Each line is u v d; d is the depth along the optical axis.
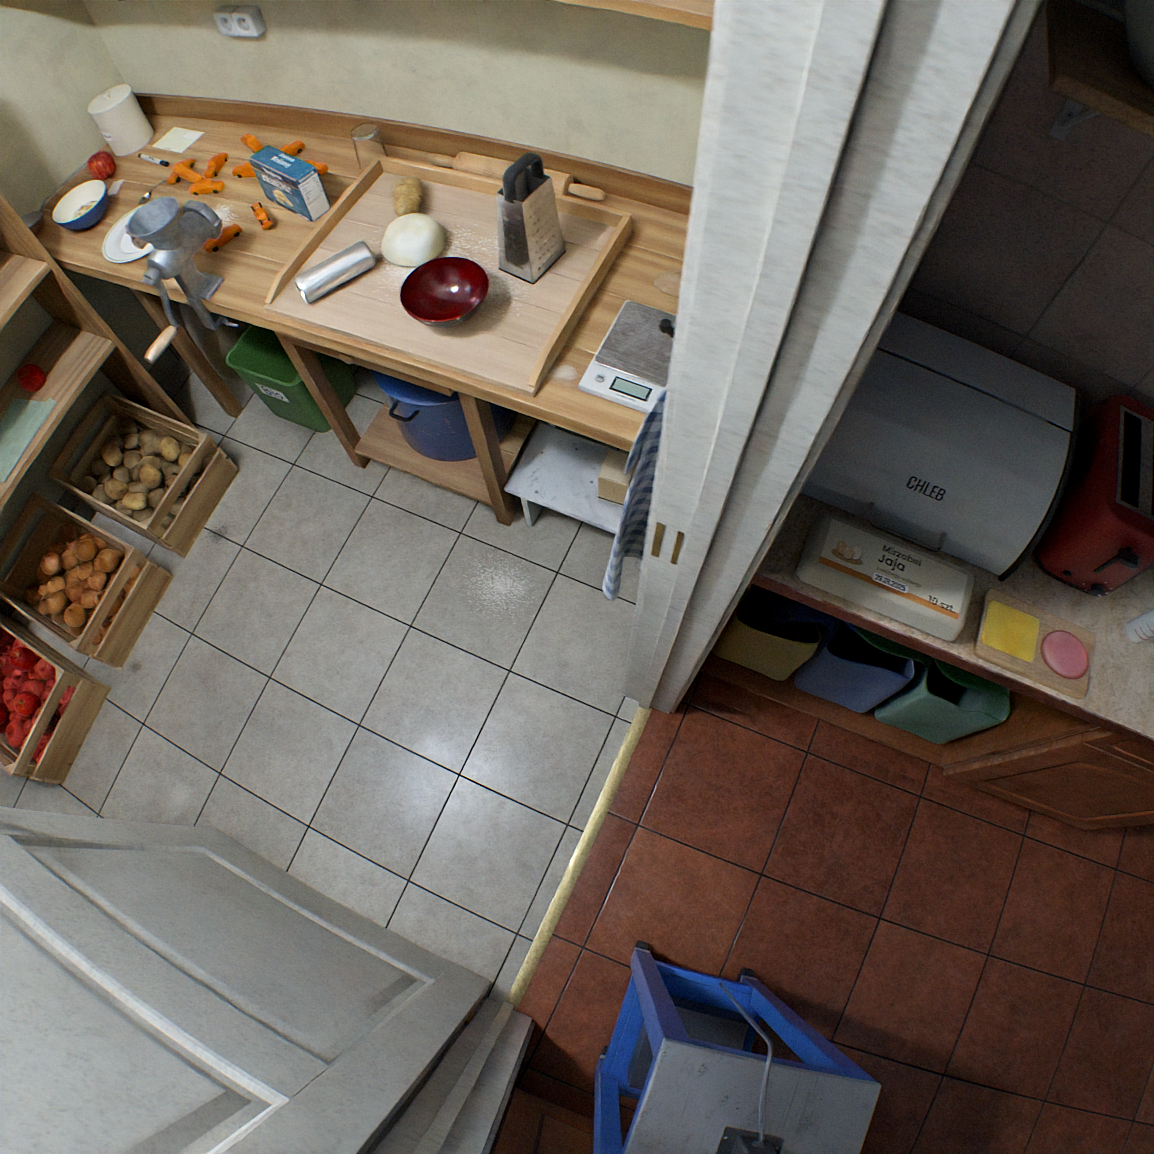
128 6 1.280
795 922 1.595
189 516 1.937
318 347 1.435
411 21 1.158
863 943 1.567
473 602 1.915
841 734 1.763
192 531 1.974
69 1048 0.513
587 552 1.962
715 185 0.381
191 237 1.203
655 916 1.613
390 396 1.696
